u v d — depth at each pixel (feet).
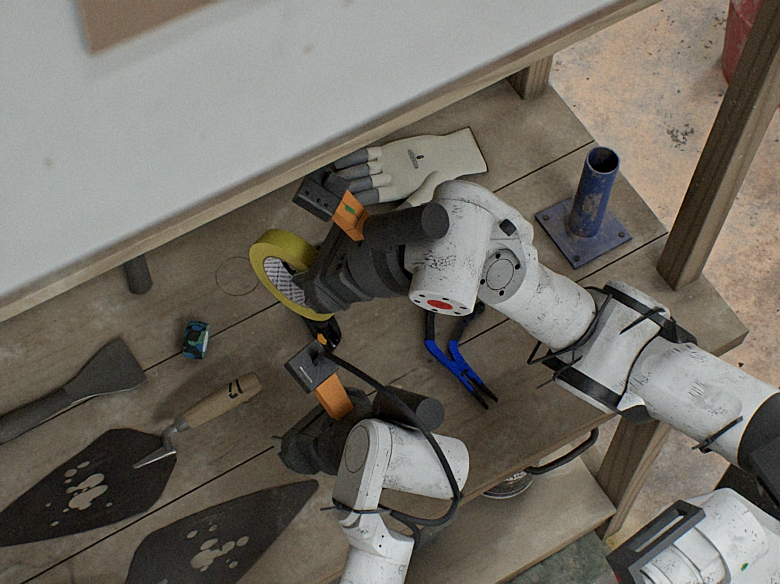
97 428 6.070
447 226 4.392
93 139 1.228
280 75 1.305
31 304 3.579
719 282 9.775
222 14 1.191
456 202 4.469
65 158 1.228
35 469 5.972
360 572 4.734
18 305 3.551
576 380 4.933
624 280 6.498
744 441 4.632
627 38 10.793
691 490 9.026
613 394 4.942
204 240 6.537
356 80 1.381
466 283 4.418
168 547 5.813
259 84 1.298
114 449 6.017
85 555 5.795
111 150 1.255
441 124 6.895
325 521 5.893
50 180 1.241
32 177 1.224
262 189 3.748
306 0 1.238
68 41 1.114
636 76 10.620
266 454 6.031
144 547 5.810
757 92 5.192
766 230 9.991
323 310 4.959
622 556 3.928
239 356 6.255
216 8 1.180
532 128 6.899
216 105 1.287
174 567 5.773
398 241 4.468
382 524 4.701
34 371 6.189
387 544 4.718
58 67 1.132
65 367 6.203
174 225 3.656
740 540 3.944
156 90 1.222
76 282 3.612
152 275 6.439
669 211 10.046
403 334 6.332
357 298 4.883
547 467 6.408
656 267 6.517
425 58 1.418
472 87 3.930
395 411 4.857
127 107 1.219
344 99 1.396
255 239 6.548
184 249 6.511
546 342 4.927
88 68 1.152
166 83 1.222
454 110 6.938
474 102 6.965
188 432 6.072
